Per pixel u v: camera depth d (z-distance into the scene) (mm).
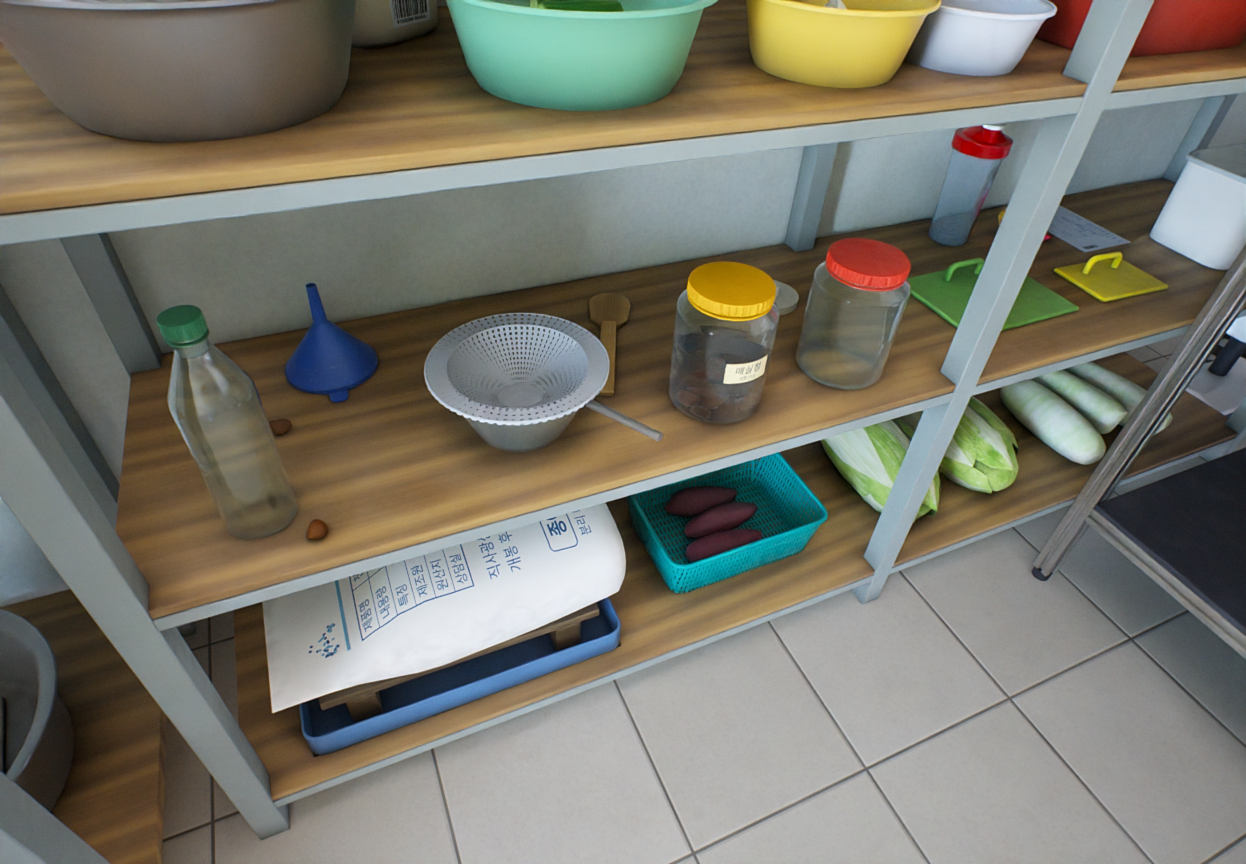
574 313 1097
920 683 1237
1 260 841
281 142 520
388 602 935
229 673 1181
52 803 878
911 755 1142
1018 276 908
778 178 1228
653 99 627
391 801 1049
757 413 944
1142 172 1636
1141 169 1628
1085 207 1507
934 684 1237
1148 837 1070
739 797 1080
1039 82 747
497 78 597
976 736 1172
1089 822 1081
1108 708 1222
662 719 1165
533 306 1105
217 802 1035
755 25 698
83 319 916
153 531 747
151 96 476
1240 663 1303
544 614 1007
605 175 1092
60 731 901
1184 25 848
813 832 1049
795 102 652
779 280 1206
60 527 582
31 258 851
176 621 695
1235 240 1287
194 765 1071
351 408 907
